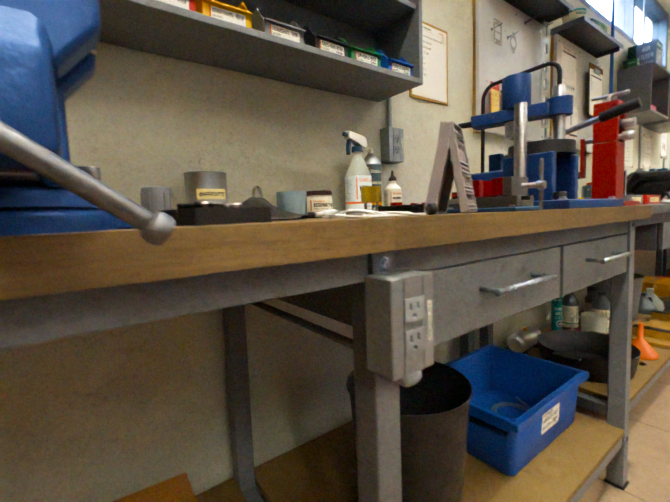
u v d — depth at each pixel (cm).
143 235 18.8
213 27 72.9
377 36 122.0
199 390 94.1
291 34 83.8
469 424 100.6
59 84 24.1
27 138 15.9
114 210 17.9
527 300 69.7
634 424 145.8
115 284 25.5
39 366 74.1
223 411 98.3
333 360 120.5
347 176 105.6
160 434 88.8
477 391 132.7
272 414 107.5
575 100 219.0
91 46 21.7
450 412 66.5
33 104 17.7
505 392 134.5
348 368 124.6
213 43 79.5
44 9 19.2
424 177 144.3
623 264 104.0
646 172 164.8
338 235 37.3
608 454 102.8
